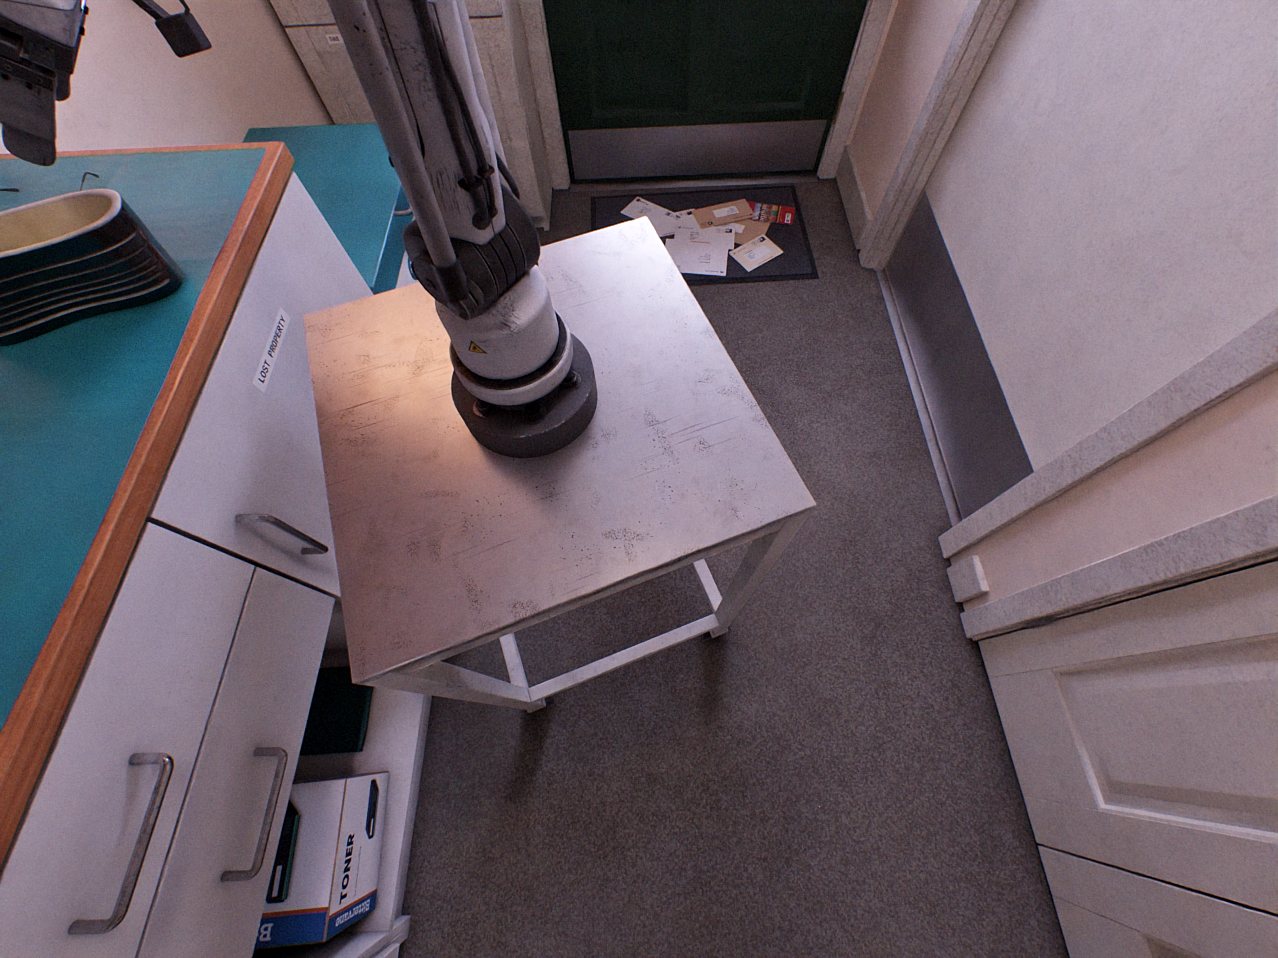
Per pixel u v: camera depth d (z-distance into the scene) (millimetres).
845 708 1213
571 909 1068
